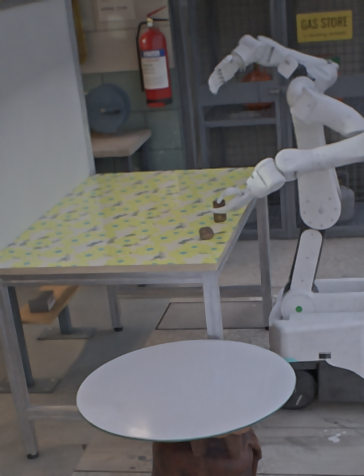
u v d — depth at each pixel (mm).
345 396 3703
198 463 2965
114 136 5242
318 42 5928
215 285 3151
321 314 3718
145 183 4174
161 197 3930
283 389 2841
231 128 6274
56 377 4301
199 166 6432
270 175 3191
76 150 4219
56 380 4254
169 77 5107
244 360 3054
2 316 3373
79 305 5122
